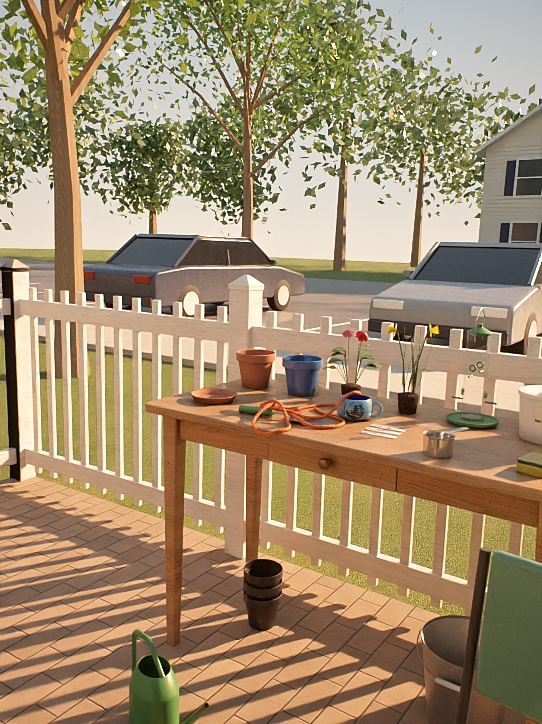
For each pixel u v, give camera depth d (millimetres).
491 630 1141
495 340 2205
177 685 1863
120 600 2553
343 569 2658
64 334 3429
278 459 1927
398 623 2453
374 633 2386
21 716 1940
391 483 1732
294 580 2736
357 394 2049
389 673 2170
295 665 2194
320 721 1947
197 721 1933
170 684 1835
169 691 1825
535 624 1097
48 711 1961
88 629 2363
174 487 2163
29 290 3540
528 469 1554
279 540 2810
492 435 1876
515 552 2262
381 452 1691
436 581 2430
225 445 2036
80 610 2480
